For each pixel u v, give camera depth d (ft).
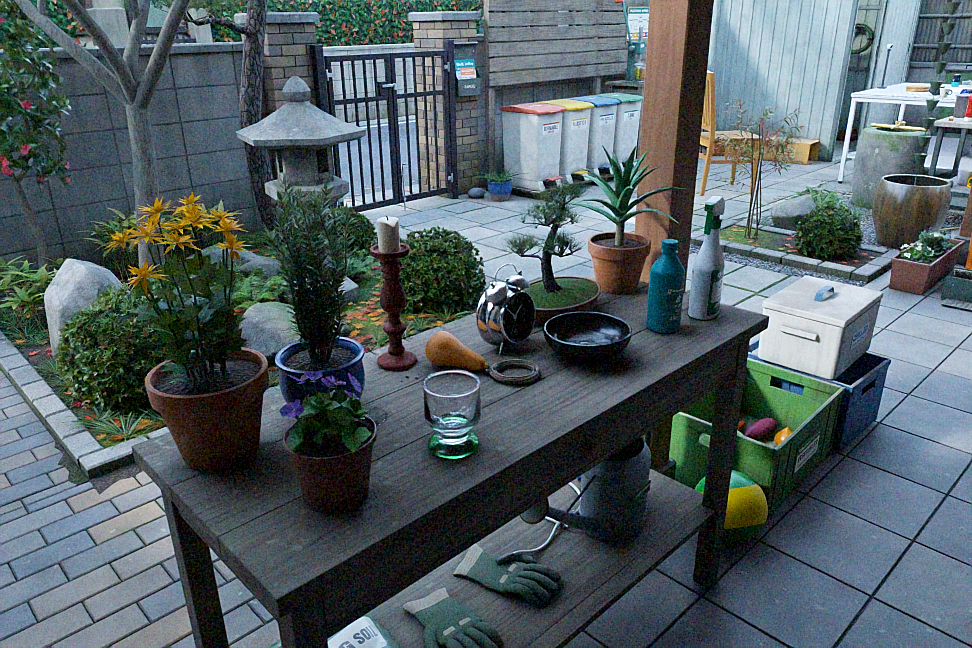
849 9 21.884
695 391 4.901
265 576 2.828
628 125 21.177
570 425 3.843
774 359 8.081
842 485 7.356
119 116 13.806
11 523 7.011
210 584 4.084
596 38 21.757
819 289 8.271
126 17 35.617
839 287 8.321
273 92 15.418
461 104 19.084
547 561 5.252
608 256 5.474
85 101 13.340
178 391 3.383
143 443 3.746
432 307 11.418
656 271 4.808
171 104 14.400
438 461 3.548
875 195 14.812
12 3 10.773
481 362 4.394
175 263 3.309
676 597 5.970
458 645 4.433
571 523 5.063
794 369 7.991
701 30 5.349
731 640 5.550
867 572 6.201
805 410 7.923
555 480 3.992
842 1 21.962
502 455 3.588
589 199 5.293
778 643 5.516
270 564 2.890
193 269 3.316
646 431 4.578
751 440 6.647
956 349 10.313
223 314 3.317
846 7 21.928
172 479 3.444
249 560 2.914
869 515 6.909
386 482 3.393
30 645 5.618
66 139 13.293
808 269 13.608
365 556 2.982
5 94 10.870
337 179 11.615
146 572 6.347
